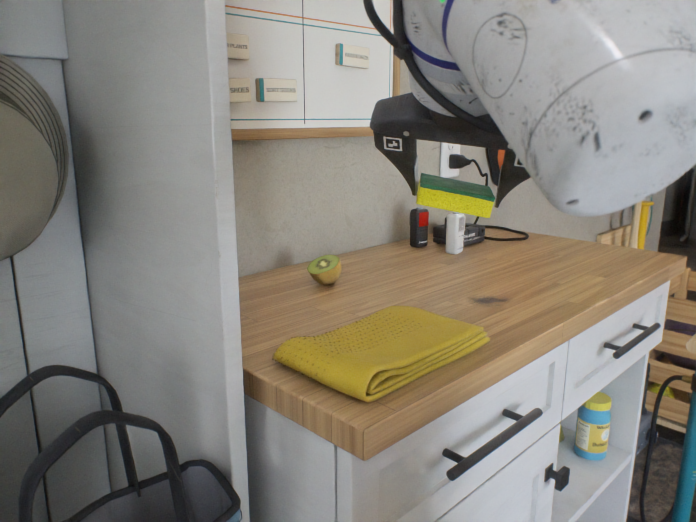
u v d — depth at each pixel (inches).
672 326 80.23
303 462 22.62
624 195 12.20
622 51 10.30
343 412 20.63
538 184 12.08
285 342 24.69
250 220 37.93
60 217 28.92
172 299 24.07
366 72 42.17
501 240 48.76
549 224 68.70
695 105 10.26
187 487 23.34
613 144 10.43
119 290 27.81
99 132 26.32
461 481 26.63
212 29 19.15
